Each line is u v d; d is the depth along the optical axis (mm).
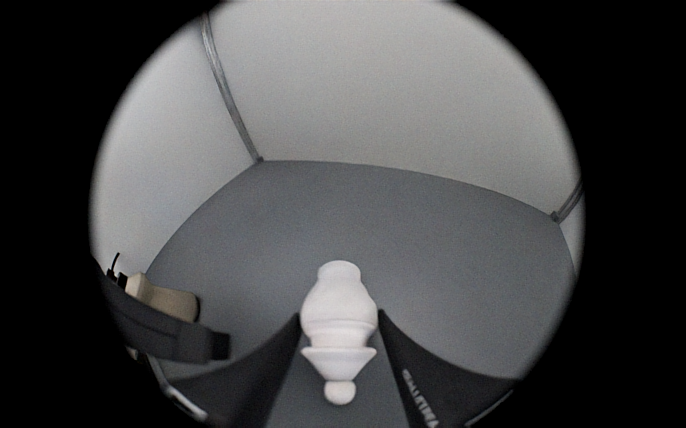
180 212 330
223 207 353
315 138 393
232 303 159
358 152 373
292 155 491
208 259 222
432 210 234
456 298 127
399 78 187
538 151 98
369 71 197
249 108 373
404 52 139
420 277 158
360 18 101
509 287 105
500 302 99
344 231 231
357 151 372
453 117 194
